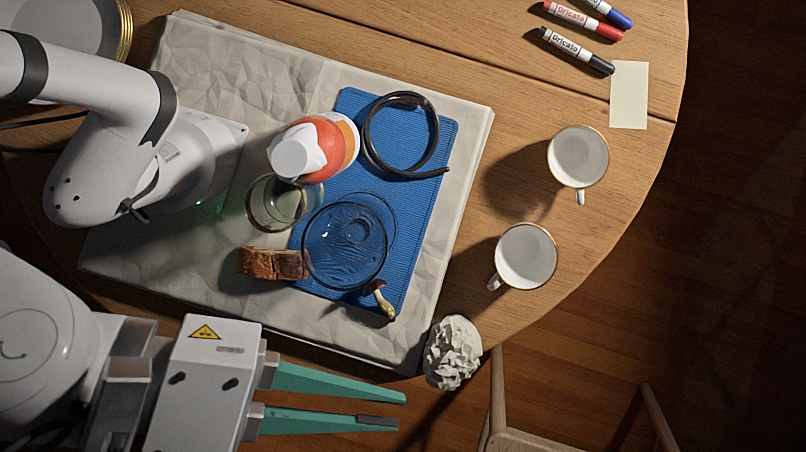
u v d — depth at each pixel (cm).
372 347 88.7
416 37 96.2
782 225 165.9
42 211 93.3
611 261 165.0
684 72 95.5
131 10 96.8
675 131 168.9
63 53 58.7
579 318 163.3
